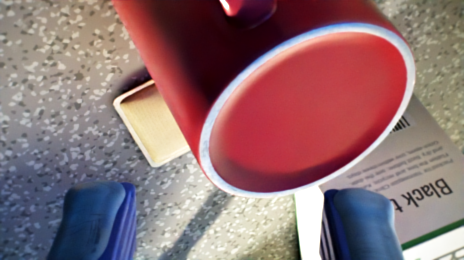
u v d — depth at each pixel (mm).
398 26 451
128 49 392
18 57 372
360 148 339
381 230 171
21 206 435
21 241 453
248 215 515
